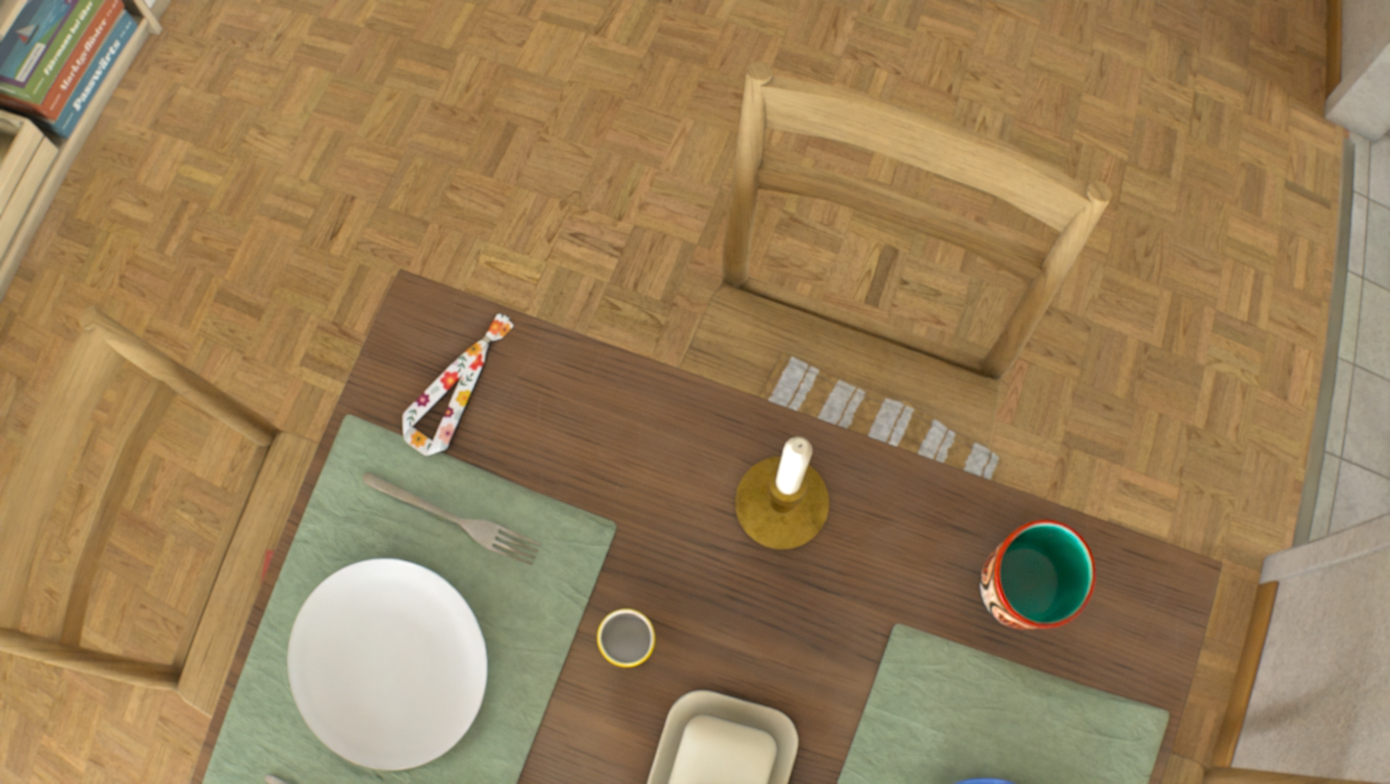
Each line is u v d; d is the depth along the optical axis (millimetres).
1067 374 1821
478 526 979
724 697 928
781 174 1167
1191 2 2079
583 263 1884
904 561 981
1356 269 1888
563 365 1038
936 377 1338
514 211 1916
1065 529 896
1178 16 2066
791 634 961
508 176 1938
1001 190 1074
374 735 918
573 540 985
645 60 2013
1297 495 1750
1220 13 2073
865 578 976
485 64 2015
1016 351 1269
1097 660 949
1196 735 1626
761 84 1035
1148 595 967
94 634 1673
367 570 957
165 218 1923
